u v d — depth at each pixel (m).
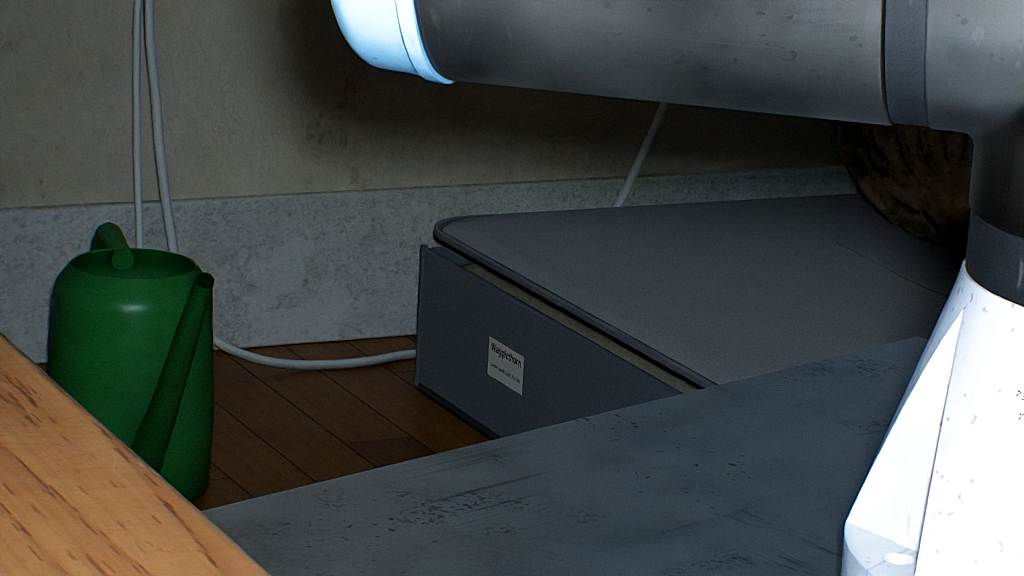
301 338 2.545
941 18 0.560
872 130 2.296
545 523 0.684
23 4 2.377
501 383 2.295
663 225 2.391
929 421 0.606
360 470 2.227
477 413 2.337
